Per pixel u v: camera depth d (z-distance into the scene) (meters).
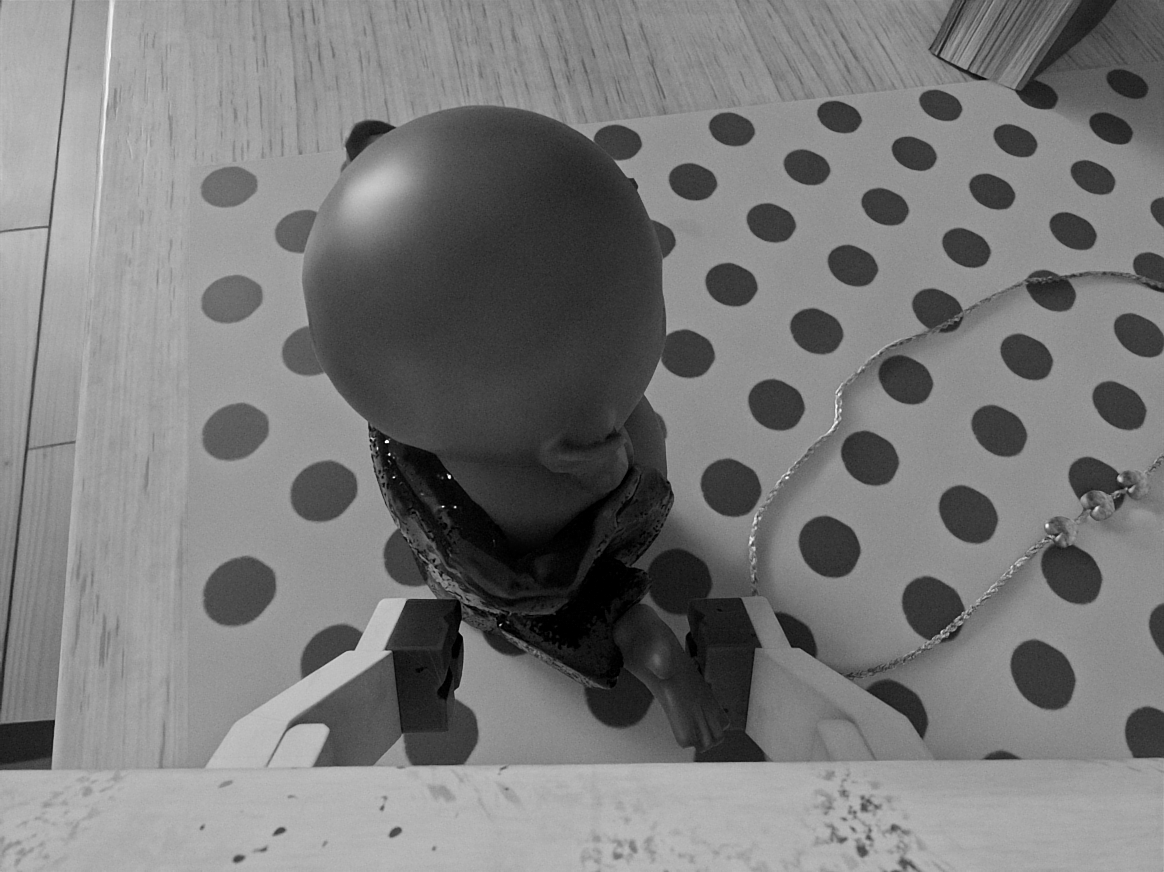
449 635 0.111
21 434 0.935
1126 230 0.230
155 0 0.241
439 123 0.072
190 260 0.194
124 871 0.060
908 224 0.223
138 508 0.167
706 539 0.173
